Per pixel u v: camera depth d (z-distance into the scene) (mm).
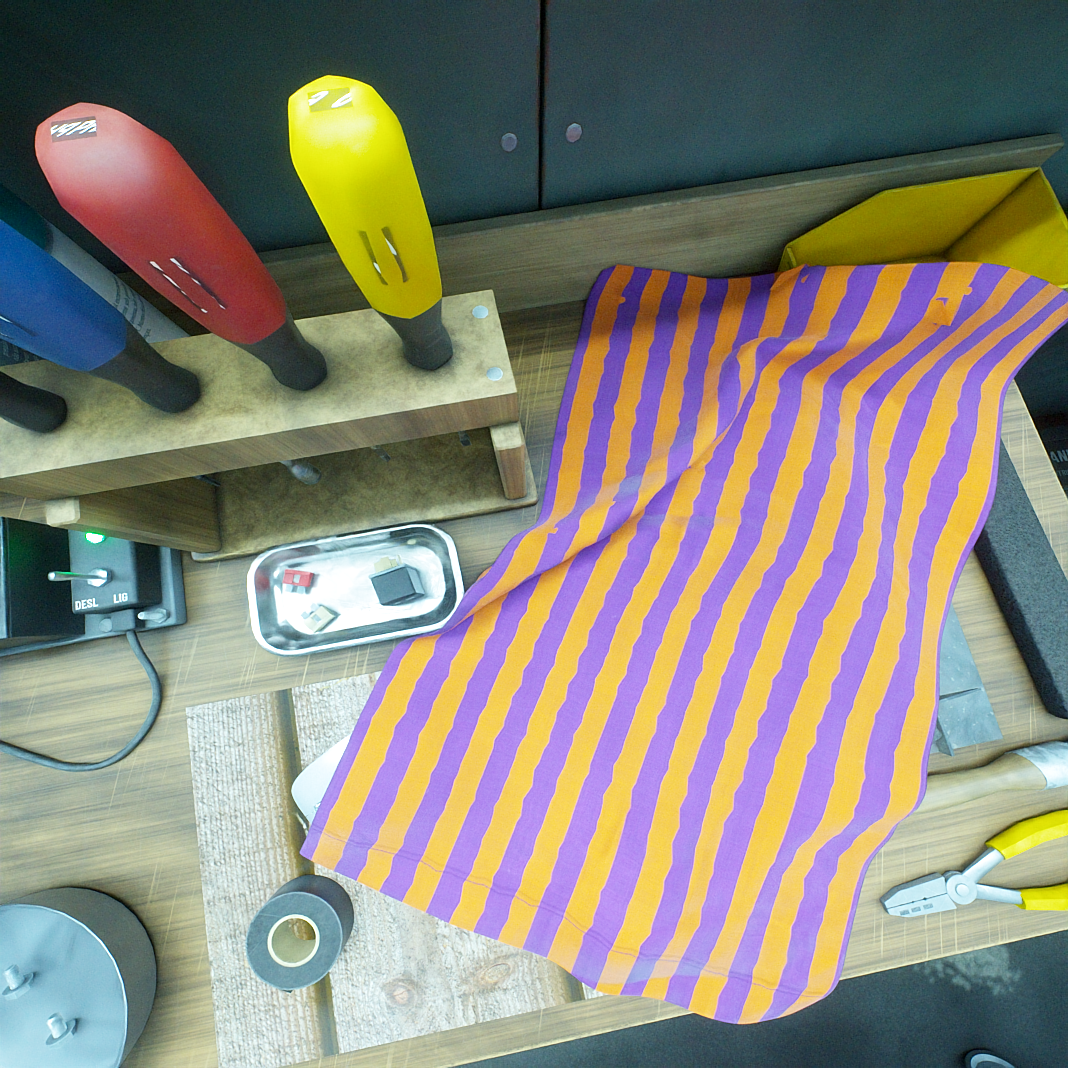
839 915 289
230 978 282
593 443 339
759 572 315
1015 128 298
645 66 224
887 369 322
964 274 277
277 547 311
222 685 312
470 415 210
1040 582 312
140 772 302
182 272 122
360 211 115
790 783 291
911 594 314
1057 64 261
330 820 279
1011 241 324
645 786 299
